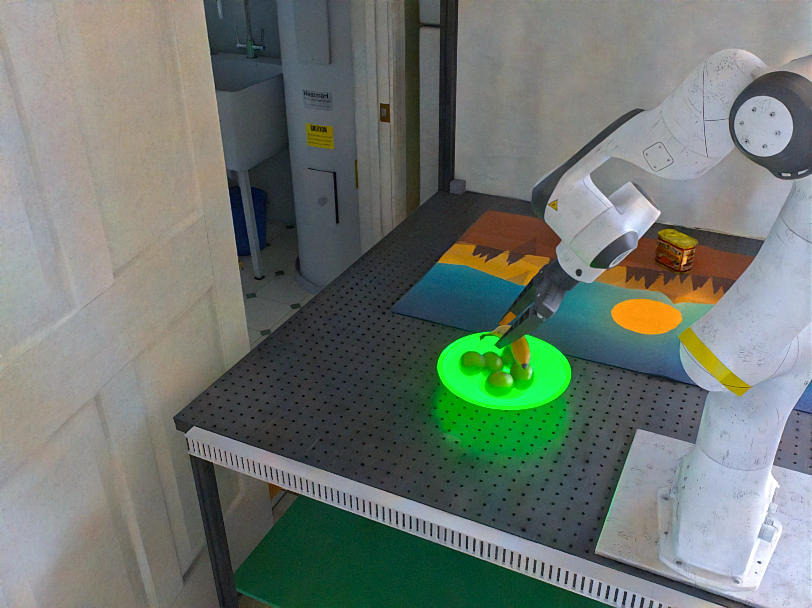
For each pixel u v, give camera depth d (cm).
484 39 221.0
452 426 143.9
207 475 154.4
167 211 147.3
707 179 211.9
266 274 353.8
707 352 99.5
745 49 193.3
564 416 146.2
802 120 81.6
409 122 264.6
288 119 310.0
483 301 183.2
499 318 176.6
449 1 215.1
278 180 392.1
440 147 237.4
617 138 108.1
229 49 367.7
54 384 122.7
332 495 132.5
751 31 190.9
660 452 135.7
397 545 184.6
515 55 219.0
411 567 178.9
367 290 189.4
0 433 112.9
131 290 139.0
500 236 214.5
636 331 171.1
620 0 201.0
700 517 112.3
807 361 103.8
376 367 160.8
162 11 138.5
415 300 184.2
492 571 177.7
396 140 255.4
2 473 114.4
